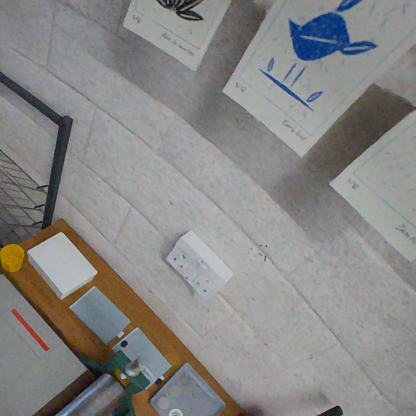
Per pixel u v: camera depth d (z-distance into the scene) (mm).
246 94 405
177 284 992
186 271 861
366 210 367
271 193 598
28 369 868
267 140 537
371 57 294
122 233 1052
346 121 421
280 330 771
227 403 1063
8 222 1652
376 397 627
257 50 361
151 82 645
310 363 741
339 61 312
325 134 454
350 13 290
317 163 491
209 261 792
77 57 737
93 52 695
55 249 1124
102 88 751
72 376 878
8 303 928
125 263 1131
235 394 1062
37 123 1027
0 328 902
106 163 914
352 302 573
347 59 307
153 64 611
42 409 840
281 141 520
